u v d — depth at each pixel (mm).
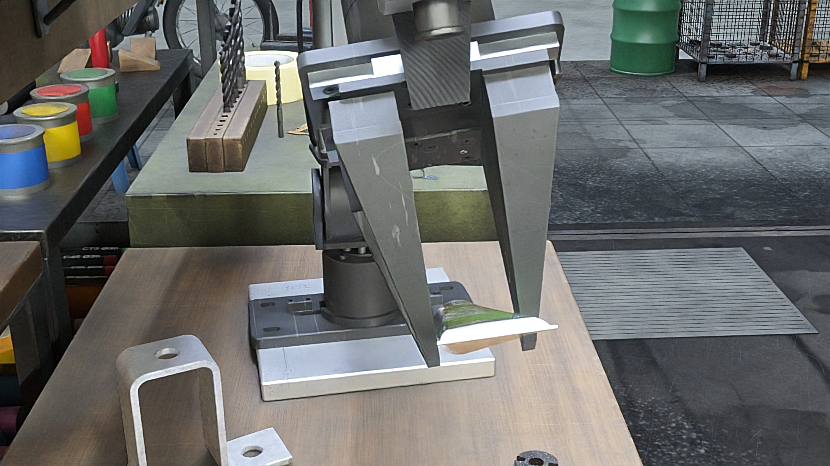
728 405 2274
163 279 987
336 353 812
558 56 403
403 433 736
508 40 386
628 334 2583
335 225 785
